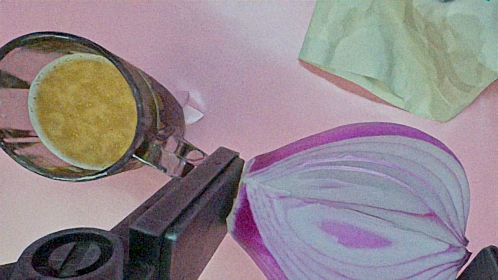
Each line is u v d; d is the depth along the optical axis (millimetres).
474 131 275
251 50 245
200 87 245
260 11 241
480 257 94
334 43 233
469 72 208
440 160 83
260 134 256
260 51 246
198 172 69
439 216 96
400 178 85
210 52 242
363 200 90
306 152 79
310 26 234
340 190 87
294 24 245
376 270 86
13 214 246
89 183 247
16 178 241
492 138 278
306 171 82
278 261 76
